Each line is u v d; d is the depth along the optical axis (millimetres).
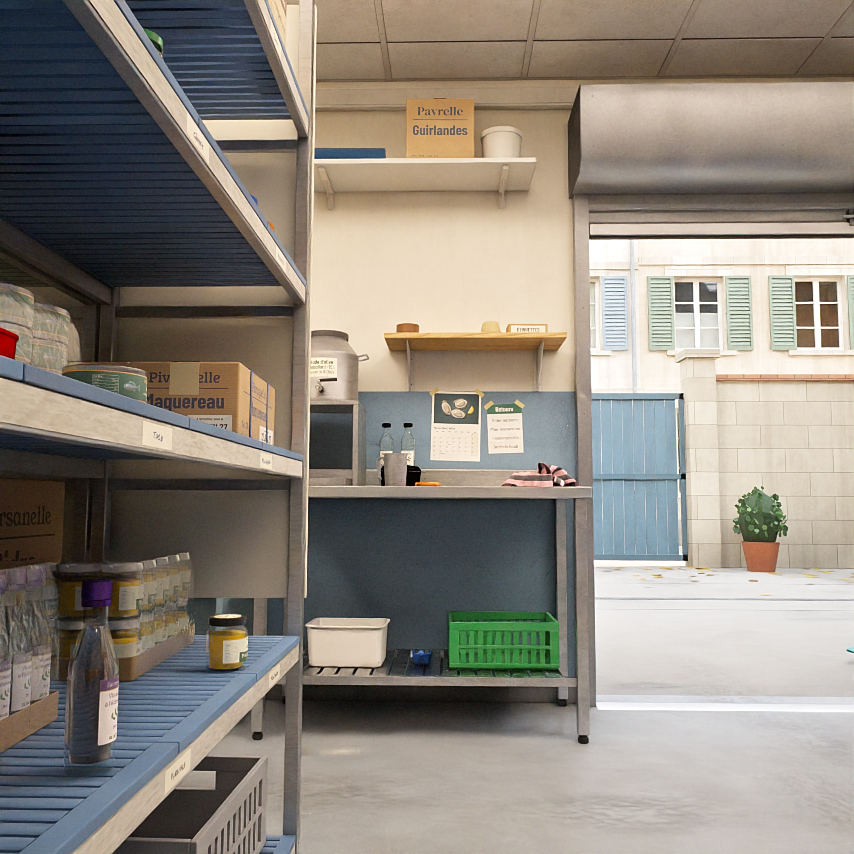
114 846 734
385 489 2825
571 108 3549
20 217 1303
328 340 3193
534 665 2901
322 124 3585
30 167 1107
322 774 2435
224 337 1744
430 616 3369
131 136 1012
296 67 1798
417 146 3287
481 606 3368
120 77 872
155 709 1056
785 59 3410
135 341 1748
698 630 5241
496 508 3405
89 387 681
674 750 2685
